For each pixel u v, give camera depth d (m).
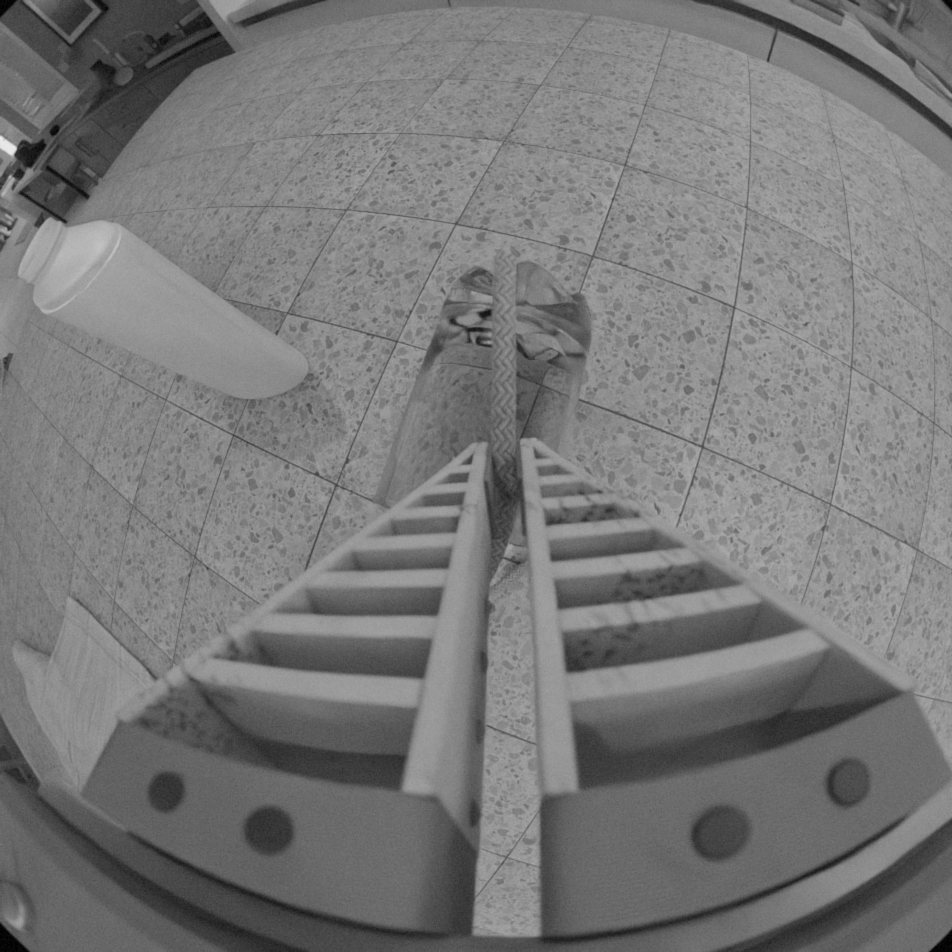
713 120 0.233
